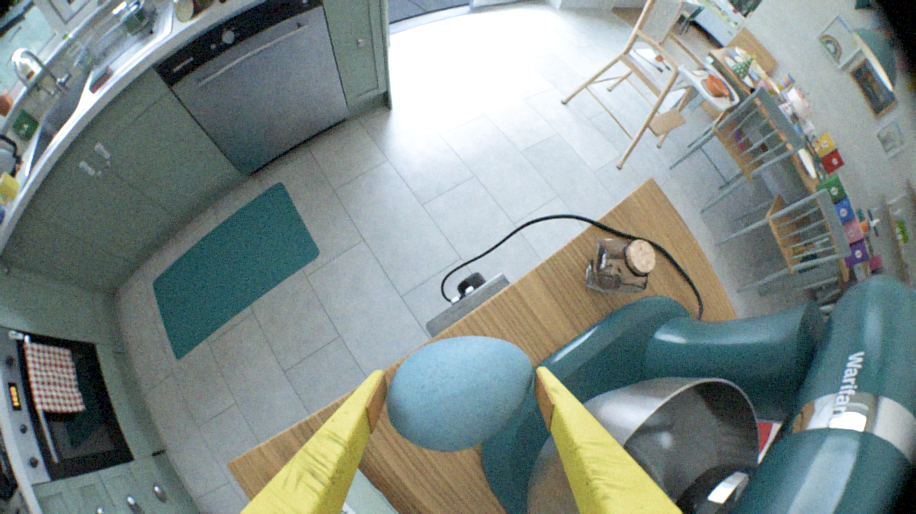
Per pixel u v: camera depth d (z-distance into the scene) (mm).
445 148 1454
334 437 95
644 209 394
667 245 382
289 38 791
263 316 1183
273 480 70
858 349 53
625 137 1594
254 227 1277
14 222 316
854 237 592
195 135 864
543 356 330
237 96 858
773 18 792
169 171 896
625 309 322
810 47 647
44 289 556
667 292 362
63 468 311
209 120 852
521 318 340
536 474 195
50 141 462
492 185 1415
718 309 362
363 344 1190
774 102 708
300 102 1091
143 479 672
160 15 538
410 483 283
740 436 152
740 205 1584
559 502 140
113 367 860
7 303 312
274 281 1221
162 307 1134
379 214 1338
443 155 1441
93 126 476
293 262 1249
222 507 912
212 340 1131
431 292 1264
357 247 1292
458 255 1313
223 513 903
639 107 1701
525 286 350
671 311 317
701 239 1453
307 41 848
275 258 1247
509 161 1460
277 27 721
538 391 137
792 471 52
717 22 2112
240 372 1110
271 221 1291
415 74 1593
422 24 1759
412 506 275
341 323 1205
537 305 345
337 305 1222
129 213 860
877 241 677
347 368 1159
